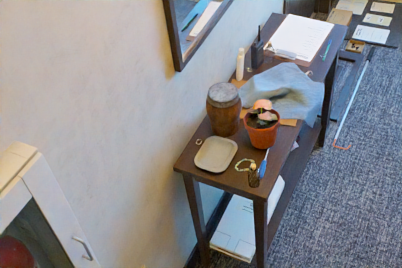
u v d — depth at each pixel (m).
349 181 2.581
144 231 1.737
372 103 2.941
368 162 2.652
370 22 3.442
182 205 2.007
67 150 1.200
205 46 1.784
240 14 2.019
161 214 1.834
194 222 2.044
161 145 1.672
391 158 2.657
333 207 2.484
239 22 2.033
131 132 1.460
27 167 0.981
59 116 1.137
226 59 2.013
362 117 2.873
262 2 2.229
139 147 1.532
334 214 2.456
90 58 1.184
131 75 1.374
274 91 1.881
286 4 2.546
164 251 1.963
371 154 2.687
